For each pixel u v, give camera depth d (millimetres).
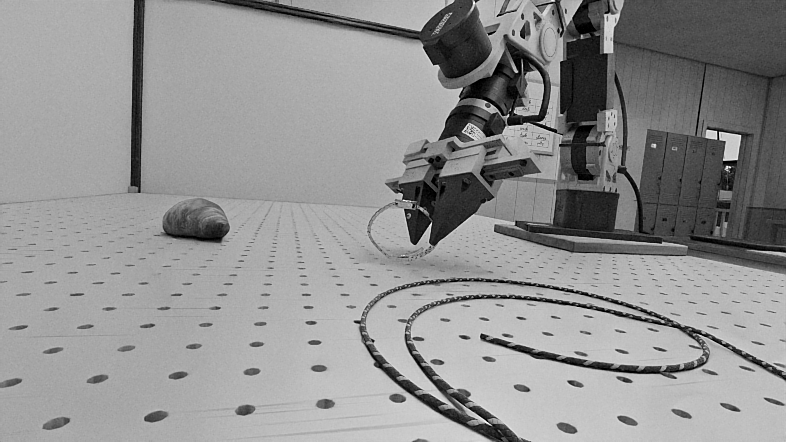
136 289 230
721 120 5254
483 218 1158
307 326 194
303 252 390
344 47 1208
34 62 643
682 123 5081
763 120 5463
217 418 115
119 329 172
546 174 2441
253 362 152
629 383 158
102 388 125
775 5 3540
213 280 263
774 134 5329
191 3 1082
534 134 2371
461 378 152
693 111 5108
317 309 221
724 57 4842
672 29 4209
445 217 357
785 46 4372
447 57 375
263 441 107
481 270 370
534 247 573
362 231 603
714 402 147
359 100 1239
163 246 364
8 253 290
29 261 273
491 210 2368
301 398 129
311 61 1186
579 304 266
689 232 4727
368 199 1283
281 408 123
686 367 174
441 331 201
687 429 128
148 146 1094
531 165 323
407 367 158
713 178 4733
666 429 127
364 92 1240
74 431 104
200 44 1100
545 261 452
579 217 639
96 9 835
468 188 350
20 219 456
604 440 119
